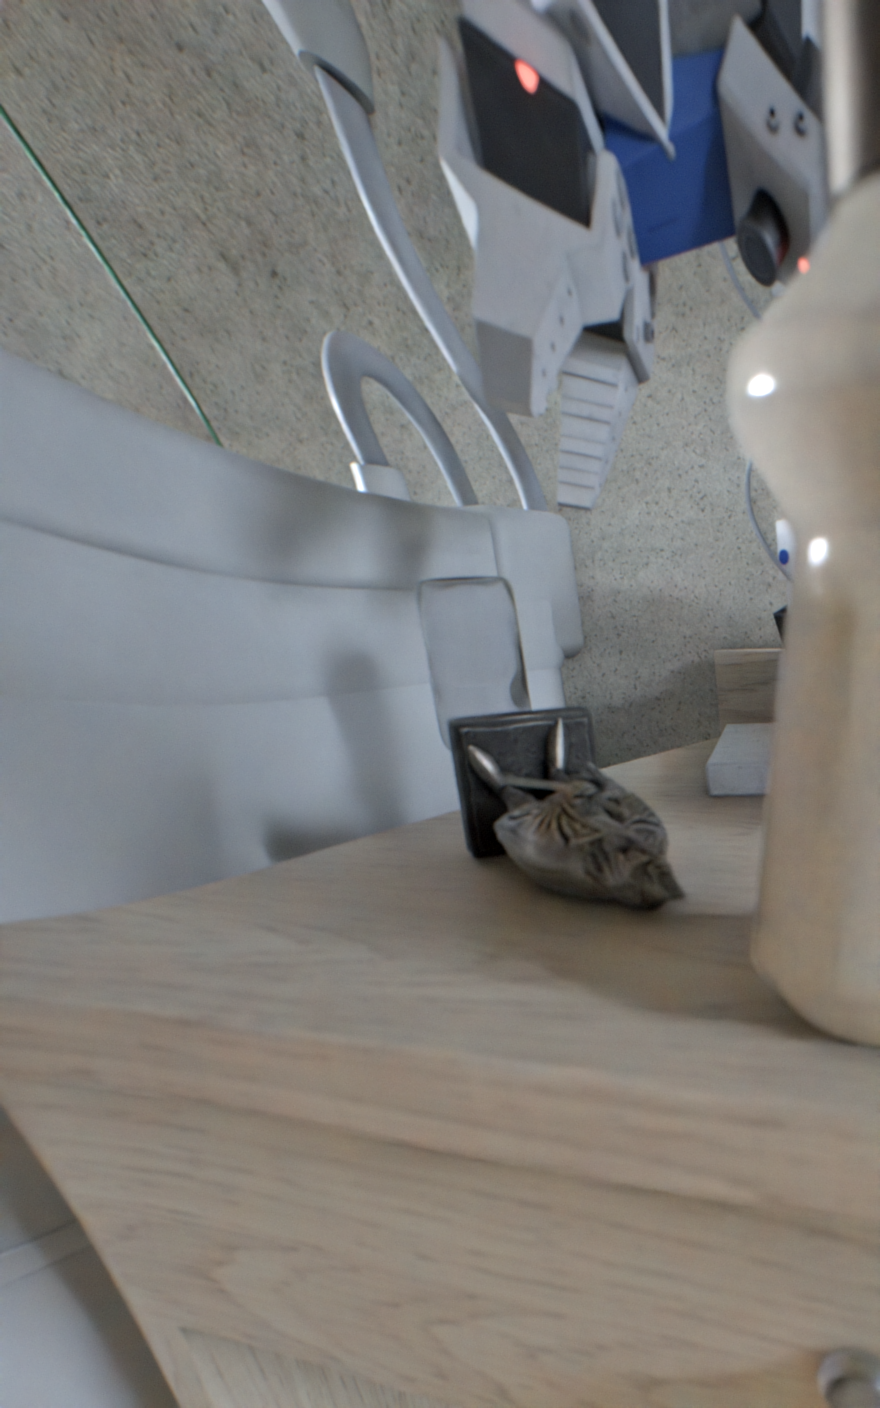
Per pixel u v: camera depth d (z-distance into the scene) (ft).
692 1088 0.560
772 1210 0.630
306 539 1.321
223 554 1.224
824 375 0.432
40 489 1.096
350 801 1.454
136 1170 0.858
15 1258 1.110
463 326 2.054
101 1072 0.737
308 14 1.688
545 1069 0.589
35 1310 1.140
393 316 2.097
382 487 1.805
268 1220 0.827
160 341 2.303
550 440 2.093
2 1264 1.103
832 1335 0.664
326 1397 1.226
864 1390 0.644
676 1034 0.629
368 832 1.498
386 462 1.817
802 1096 0.544
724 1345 0.704
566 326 0.982
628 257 1.038
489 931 0.848
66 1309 1.163
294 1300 0.872
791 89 1.042
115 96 2.140
